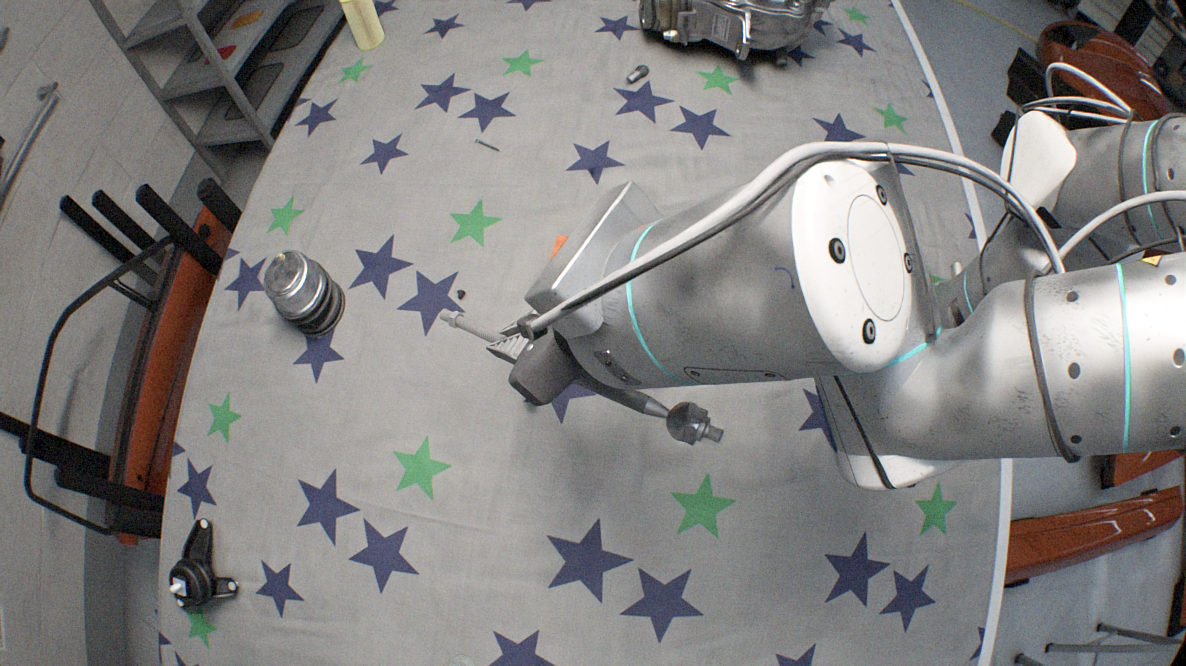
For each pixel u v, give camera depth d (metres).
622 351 0.309
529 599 0.604
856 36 0.949
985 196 1.794
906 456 0.293
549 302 0.308
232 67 1.351
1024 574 1.137
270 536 0.629
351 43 0.980
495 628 0.590
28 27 0.607
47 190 0.937
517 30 0.952
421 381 0.707
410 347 0.724
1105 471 1.216
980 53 2.181
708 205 0.261
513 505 0.647
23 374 0.905
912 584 0.575
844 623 0.567
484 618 0.595
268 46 1.851
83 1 0.800
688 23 0.795
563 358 0.398
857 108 0.864
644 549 0.622
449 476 0.661
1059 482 1.346
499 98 0.881
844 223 0.202
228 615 0.580
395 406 0.695
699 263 0.246
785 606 0.584
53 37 0.737
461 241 0.779
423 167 0.833
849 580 0.588
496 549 0.627
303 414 0.694
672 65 0.900
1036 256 0.445
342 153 0.858
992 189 0.264
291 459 0.670
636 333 0.292
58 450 0.853
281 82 1.732
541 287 0.311
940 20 2.274
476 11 0.987
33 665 0.644
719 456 0.659
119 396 1.427
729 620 0.583
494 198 0.804
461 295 0.738
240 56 1.370
